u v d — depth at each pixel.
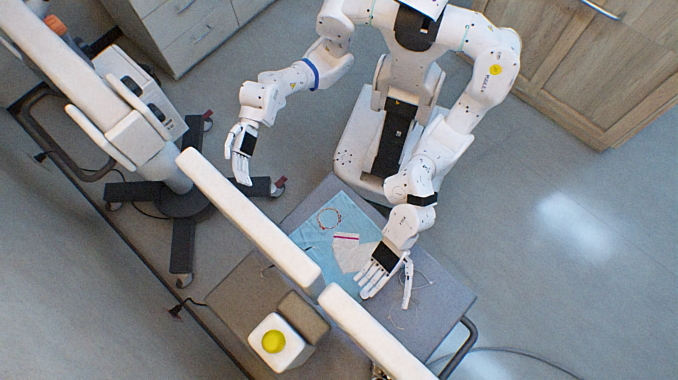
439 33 1.060
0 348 0.726
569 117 2.306
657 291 2.091
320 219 1.345
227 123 2.502
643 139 2.379
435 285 1.263
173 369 1.293
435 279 1.269
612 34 1.818
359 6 1.092
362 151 1.993
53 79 0.940
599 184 2.295
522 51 2.234
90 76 0.932
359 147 2.001
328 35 1.226
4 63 2.324
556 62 2.108
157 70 2.652
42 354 0.811
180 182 1.982
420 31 1.074
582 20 1.851
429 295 1.253
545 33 2.054
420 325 1.225
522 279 2.133
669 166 2.317
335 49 1.355
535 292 2.109
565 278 2.128
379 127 1.941
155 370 1.179
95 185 2.391
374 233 1.324
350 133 2.028
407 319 1.232
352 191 1.376
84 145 2.483
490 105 1.135
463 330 2.058
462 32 1.042
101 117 0.894
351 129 2.036
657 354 1.991
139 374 1.078
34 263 1.109
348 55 1.391
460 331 2.057
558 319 2.061
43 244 1.266
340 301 0.765
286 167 2.391
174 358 1.378
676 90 1.775
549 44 2.083
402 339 1.213
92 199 2.362
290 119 2.498
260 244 0.811
